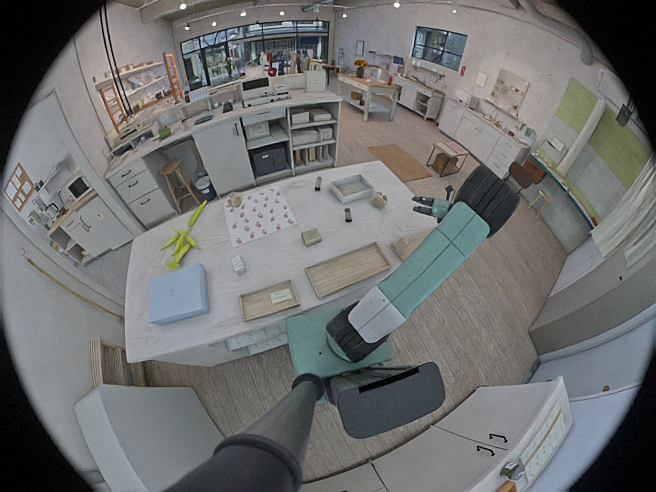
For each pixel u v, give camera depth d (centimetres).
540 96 135.4
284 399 19.4
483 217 25.3
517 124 204.2
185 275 62.0
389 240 82.0
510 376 110.9
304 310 65.3
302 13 395.5
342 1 340.0
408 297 33.3
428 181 239.7
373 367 49.5
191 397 93.5
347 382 35.4
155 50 197.0
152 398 59.7
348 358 42.4
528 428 33.0
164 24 178.7
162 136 118.8
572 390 45.1
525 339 128.2
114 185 115.7
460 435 65.0
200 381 108.7
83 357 46.1
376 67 435.8
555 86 97.3
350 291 69.5
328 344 53.2
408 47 315.1
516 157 217.1
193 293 58.8
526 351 121.3
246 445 6.4
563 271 163.5
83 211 98.9
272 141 180.8
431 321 143.4
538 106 150.3
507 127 208.9
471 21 139.5
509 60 142.4
